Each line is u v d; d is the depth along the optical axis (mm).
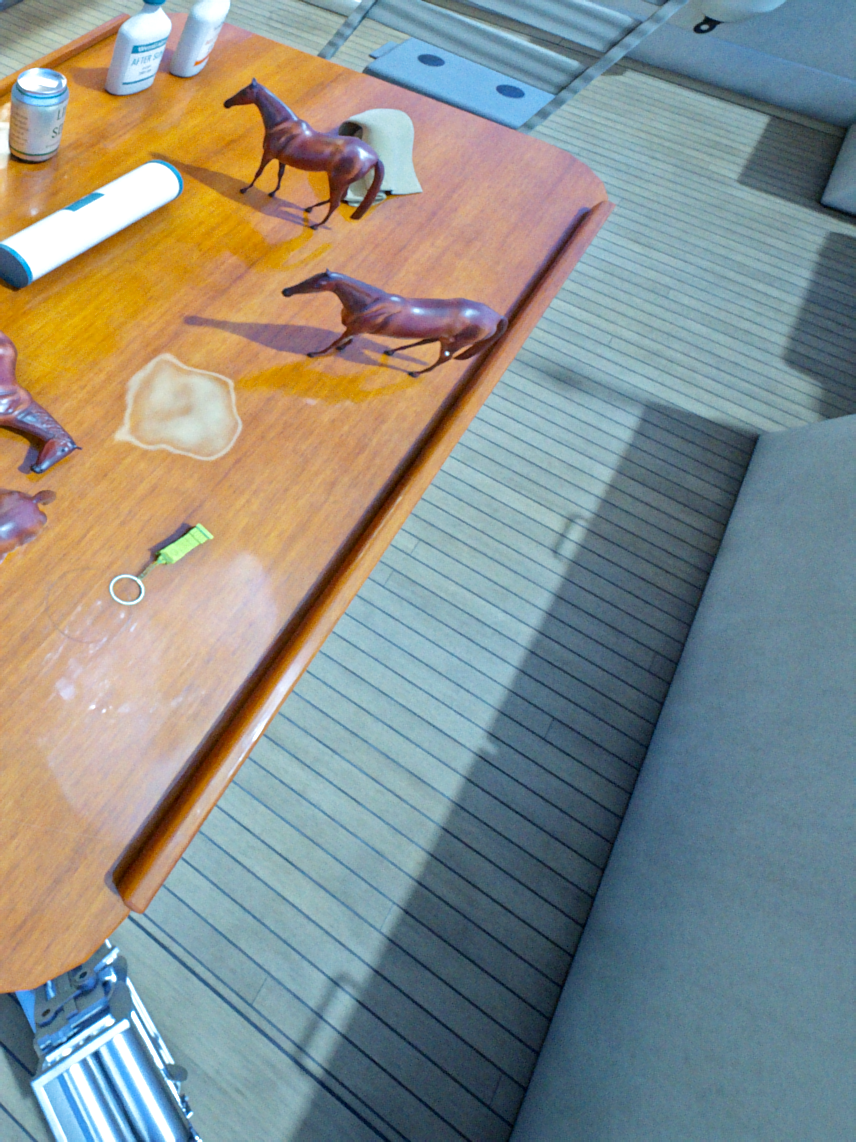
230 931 922
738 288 1679
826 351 1572
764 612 1096
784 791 876
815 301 1664
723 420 1447
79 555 522
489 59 1151
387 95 903
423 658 1139
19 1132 807
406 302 536
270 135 684
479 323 529
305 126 663
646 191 1885
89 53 932
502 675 1128
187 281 693
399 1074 848
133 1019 796
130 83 856
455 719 1087
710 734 1009
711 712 1034
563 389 1477
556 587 1219
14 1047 848
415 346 626
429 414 611
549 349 1540
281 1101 830
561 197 795
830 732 888
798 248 1774
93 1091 727
